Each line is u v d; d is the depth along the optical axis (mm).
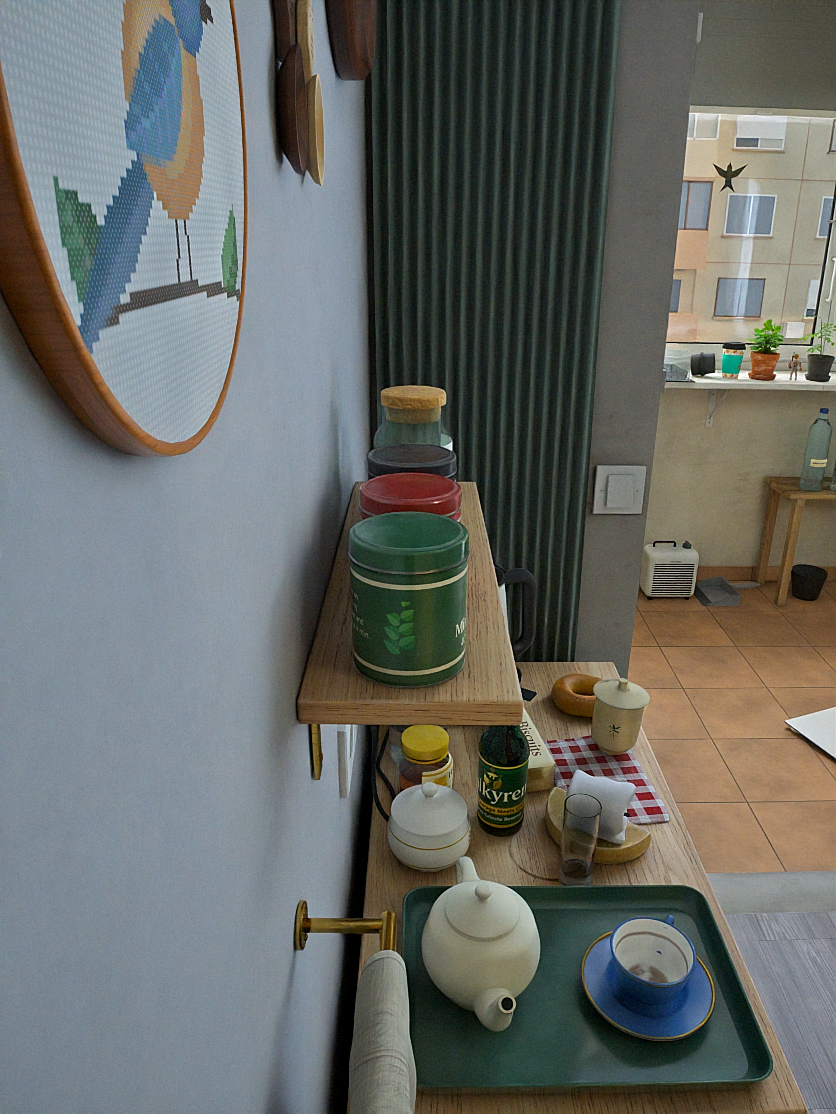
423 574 504
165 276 221
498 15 1065
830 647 2993
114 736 211
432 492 611
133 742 225
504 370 1244
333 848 757
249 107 369
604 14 1074
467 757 1145
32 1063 162
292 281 502
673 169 1168
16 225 141
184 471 275
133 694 226
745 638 3062
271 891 437
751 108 2828
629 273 1225
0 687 152
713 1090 678
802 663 2880
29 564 164
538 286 1202
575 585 1395
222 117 280
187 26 235
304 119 467
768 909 1809
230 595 343
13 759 157
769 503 3407
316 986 628
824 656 2928
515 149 1132
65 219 157
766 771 2293
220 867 324
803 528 3492
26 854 162
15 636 158
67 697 182
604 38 1084
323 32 642
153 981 240
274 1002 443
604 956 801
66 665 182
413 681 531
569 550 1372
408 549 499
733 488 3423
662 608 3310
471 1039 731
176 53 225
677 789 2221
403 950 802
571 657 1457
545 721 1231
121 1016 213
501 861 952
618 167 1168
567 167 1144
